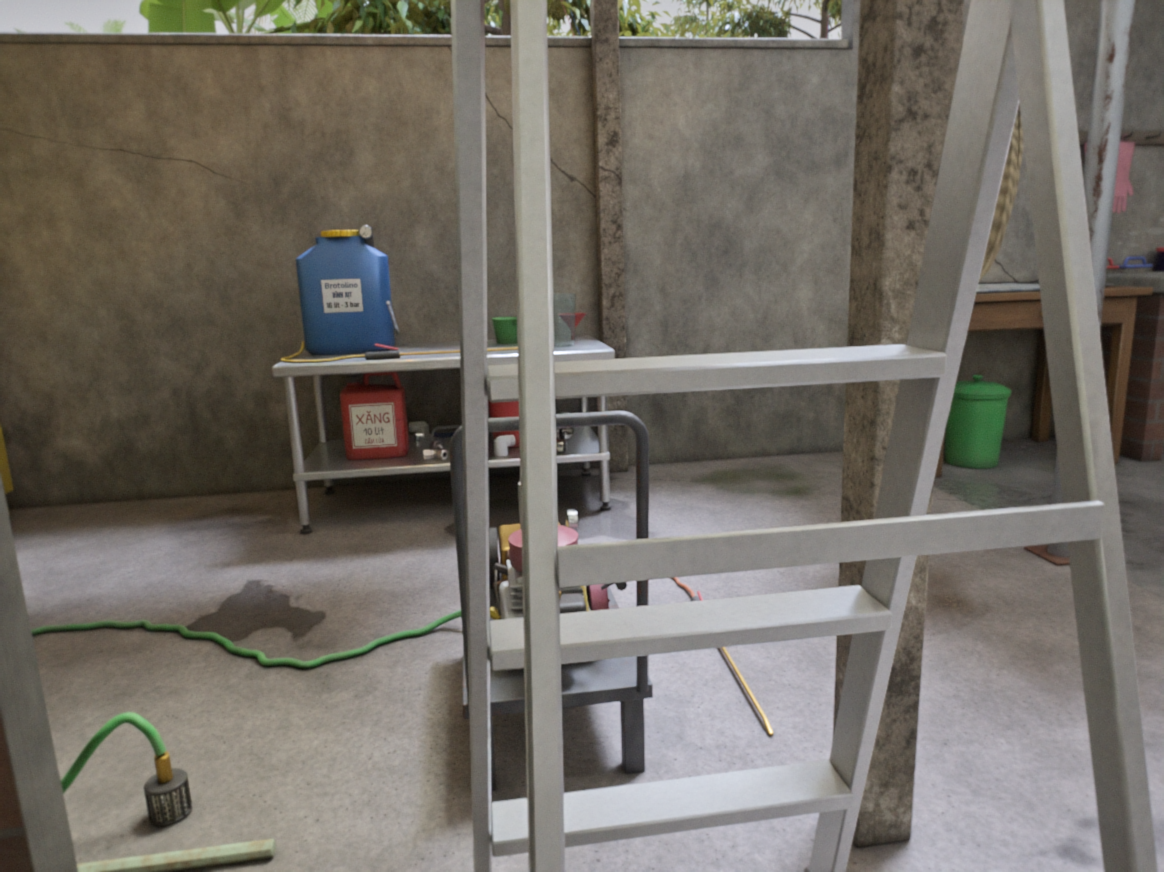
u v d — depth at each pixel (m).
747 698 1.741
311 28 6.137
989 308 3.223
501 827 0.967
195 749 1.619
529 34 0.463
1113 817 0.521
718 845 1.312
